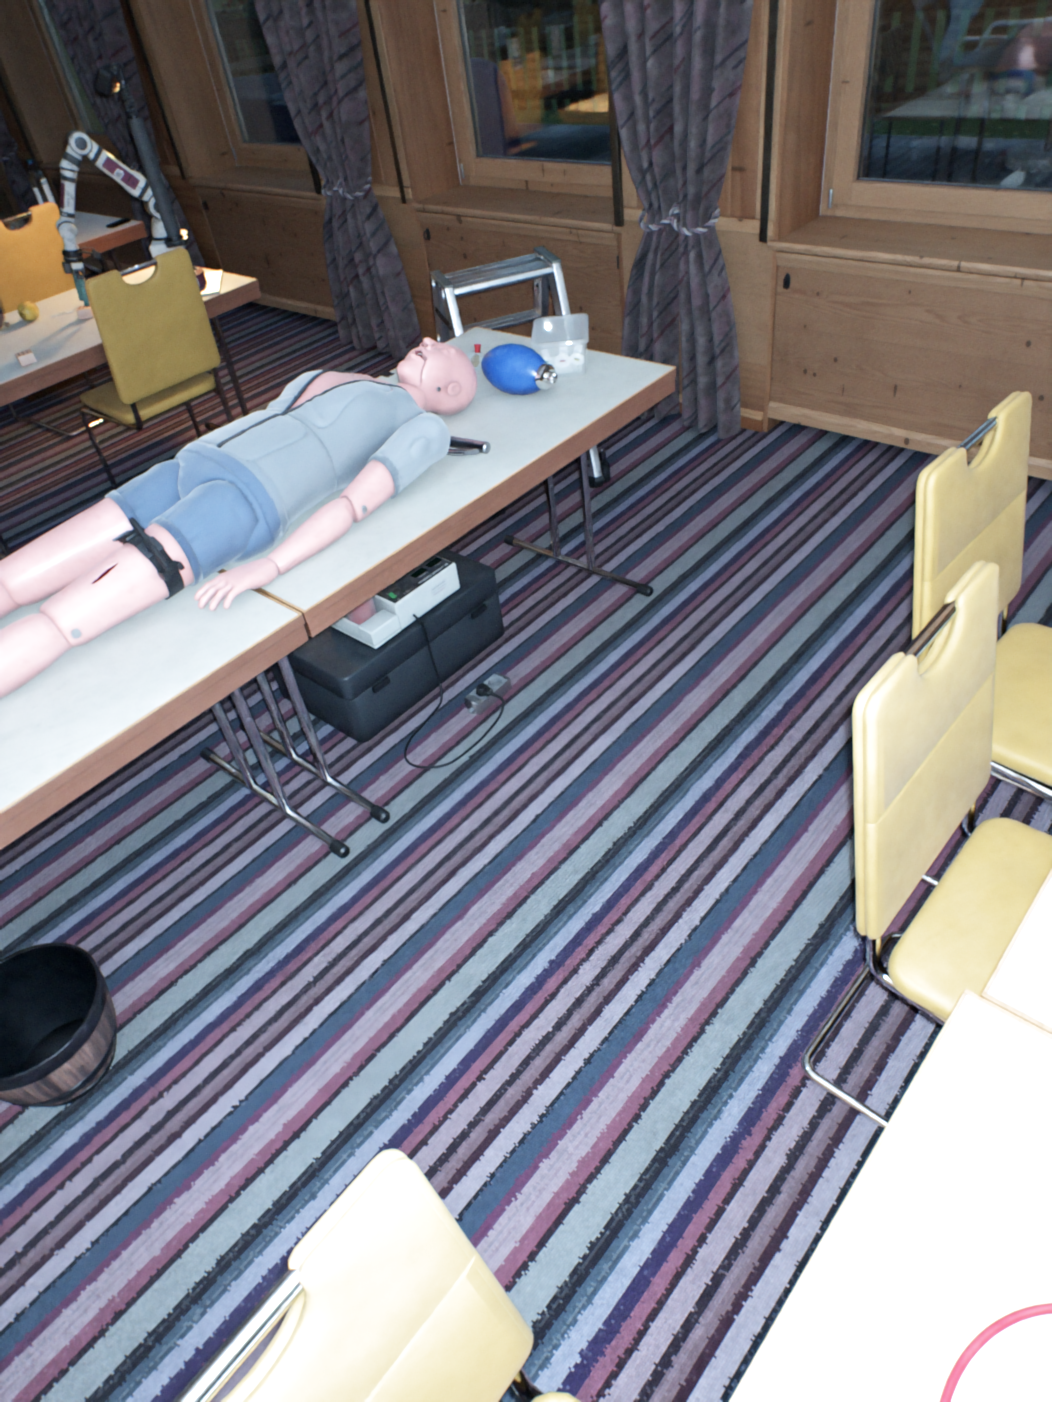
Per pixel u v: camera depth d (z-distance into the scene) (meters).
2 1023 1.969
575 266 3.895
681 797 2.342
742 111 3.092
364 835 2.375
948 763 1.404
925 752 1.319
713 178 3.161
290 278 5.236
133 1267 1.668
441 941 2.107
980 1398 0.807
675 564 3.114
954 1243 0.897
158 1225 1.717
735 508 3.331
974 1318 0.850
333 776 2.550
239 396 4.053
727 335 3.471
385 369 4.722
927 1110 0.992
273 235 5.119
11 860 2.459
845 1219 0.923
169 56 4.977
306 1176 1.751
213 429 4.378
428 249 4.401
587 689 2.693
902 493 3.272
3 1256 1.709
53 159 6.368
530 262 3.299
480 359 2.716
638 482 3.554
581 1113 1.777
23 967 1.973
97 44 4.950
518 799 2.404
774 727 2.487
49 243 4.183
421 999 2.002
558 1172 1.702
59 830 2.522
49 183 6.435
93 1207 1.756
